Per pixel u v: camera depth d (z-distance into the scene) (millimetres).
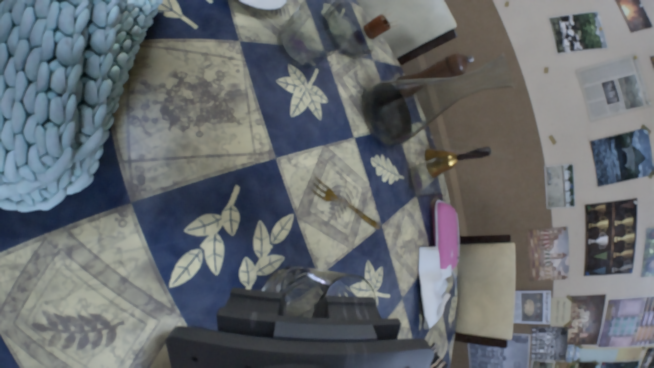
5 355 55
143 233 163
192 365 67
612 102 429
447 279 570
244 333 84
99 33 74
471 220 849
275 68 283
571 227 586
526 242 706
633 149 404
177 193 188
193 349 66
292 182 277
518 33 585
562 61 513
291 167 279
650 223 376
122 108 160
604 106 451
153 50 180
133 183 163
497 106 702
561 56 511
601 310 502
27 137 57
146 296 155
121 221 152
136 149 167
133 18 143
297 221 274
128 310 143
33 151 61
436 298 442
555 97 560
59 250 114
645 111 351
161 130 184
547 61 548
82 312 117
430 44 543
